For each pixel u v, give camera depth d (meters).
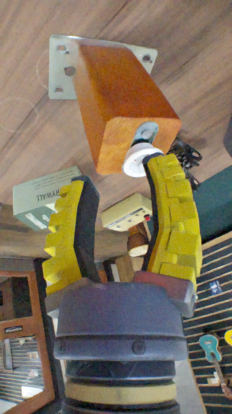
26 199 0.379
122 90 0.169
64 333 0.062
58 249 0.102
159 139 0.181
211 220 1.971
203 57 0.253
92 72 0.181
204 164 0.511
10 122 0.275
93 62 0.188
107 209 0.586
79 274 0.089
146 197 0.593
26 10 0.170
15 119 0.273
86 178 0.132
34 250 2.934
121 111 0.153
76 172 0.388
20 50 0.198
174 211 0.089
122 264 4.576
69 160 0.381
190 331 1.833
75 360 0.059
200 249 0.082
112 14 0.189
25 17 0.174
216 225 1.929
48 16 0.178
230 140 0.395
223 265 1.791
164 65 0.255
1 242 2.424
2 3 0.161
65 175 0.389
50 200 0.371
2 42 0.186
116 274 4.569
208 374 1.630
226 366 1.560
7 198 0.429
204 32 0.223
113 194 0.531
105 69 0.184
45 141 0.325
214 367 1.615
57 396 2.375
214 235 1.922
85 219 0.118
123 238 3.445
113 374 0.052
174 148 0.405
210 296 1.800
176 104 0.321
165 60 0.248
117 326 0.056
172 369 0.059
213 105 0.338
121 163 0.198
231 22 0.219
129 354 0.051
